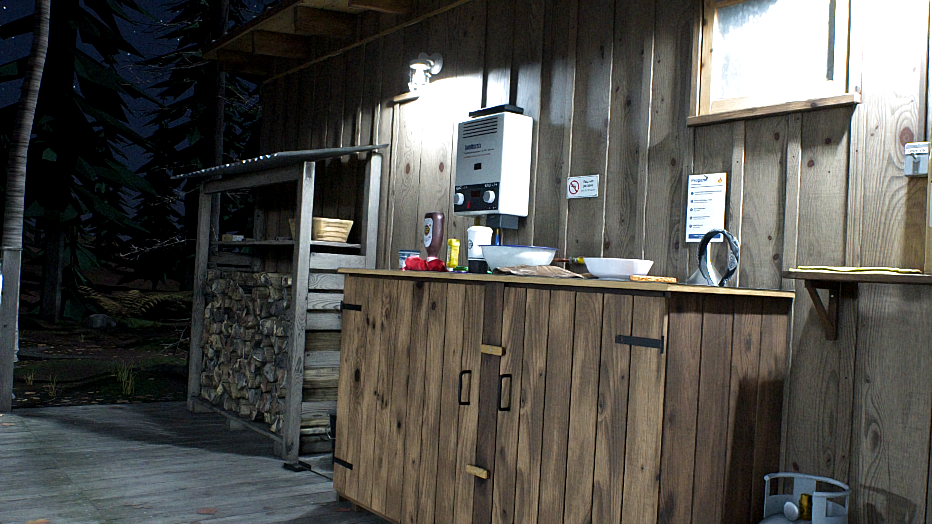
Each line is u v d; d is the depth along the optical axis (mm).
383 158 4076
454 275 2539
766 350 2178
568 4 3044
